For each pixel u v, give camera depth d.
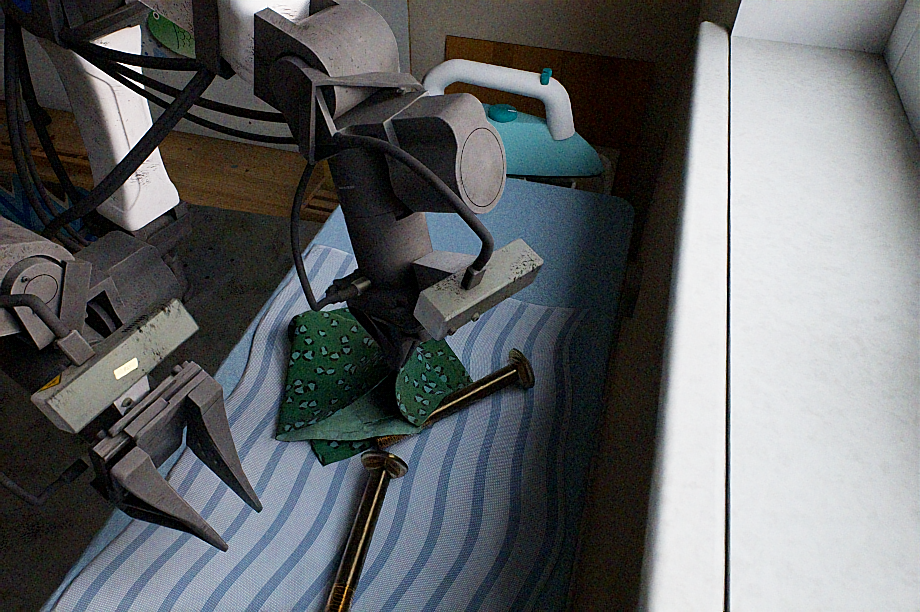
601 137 1.547
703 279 0.430
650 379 0.777
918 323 0.403
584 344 0.687
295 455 0.586
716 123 0.578
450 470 0.576
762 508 0.313
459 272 0.412
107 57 0.466
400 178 0.411
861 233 0.467
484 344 0.684
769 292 0.422
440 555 0.521
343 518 0.543
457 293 0.402
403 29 1.511
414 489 0.563
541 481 0.569
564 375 0.654
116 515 0.544
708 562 0.294
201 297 0.788
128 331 0.376
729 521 0.310
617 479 0.918
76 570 0.510
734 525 0.307
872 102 0.610
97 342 0.453
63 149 1.786
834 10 0.674
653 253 1.165
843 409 0.356
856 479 0.325
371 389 0.579
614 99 1.489
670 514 0.311
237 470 0.473
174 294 0.502
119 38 0.534
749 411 0.354
